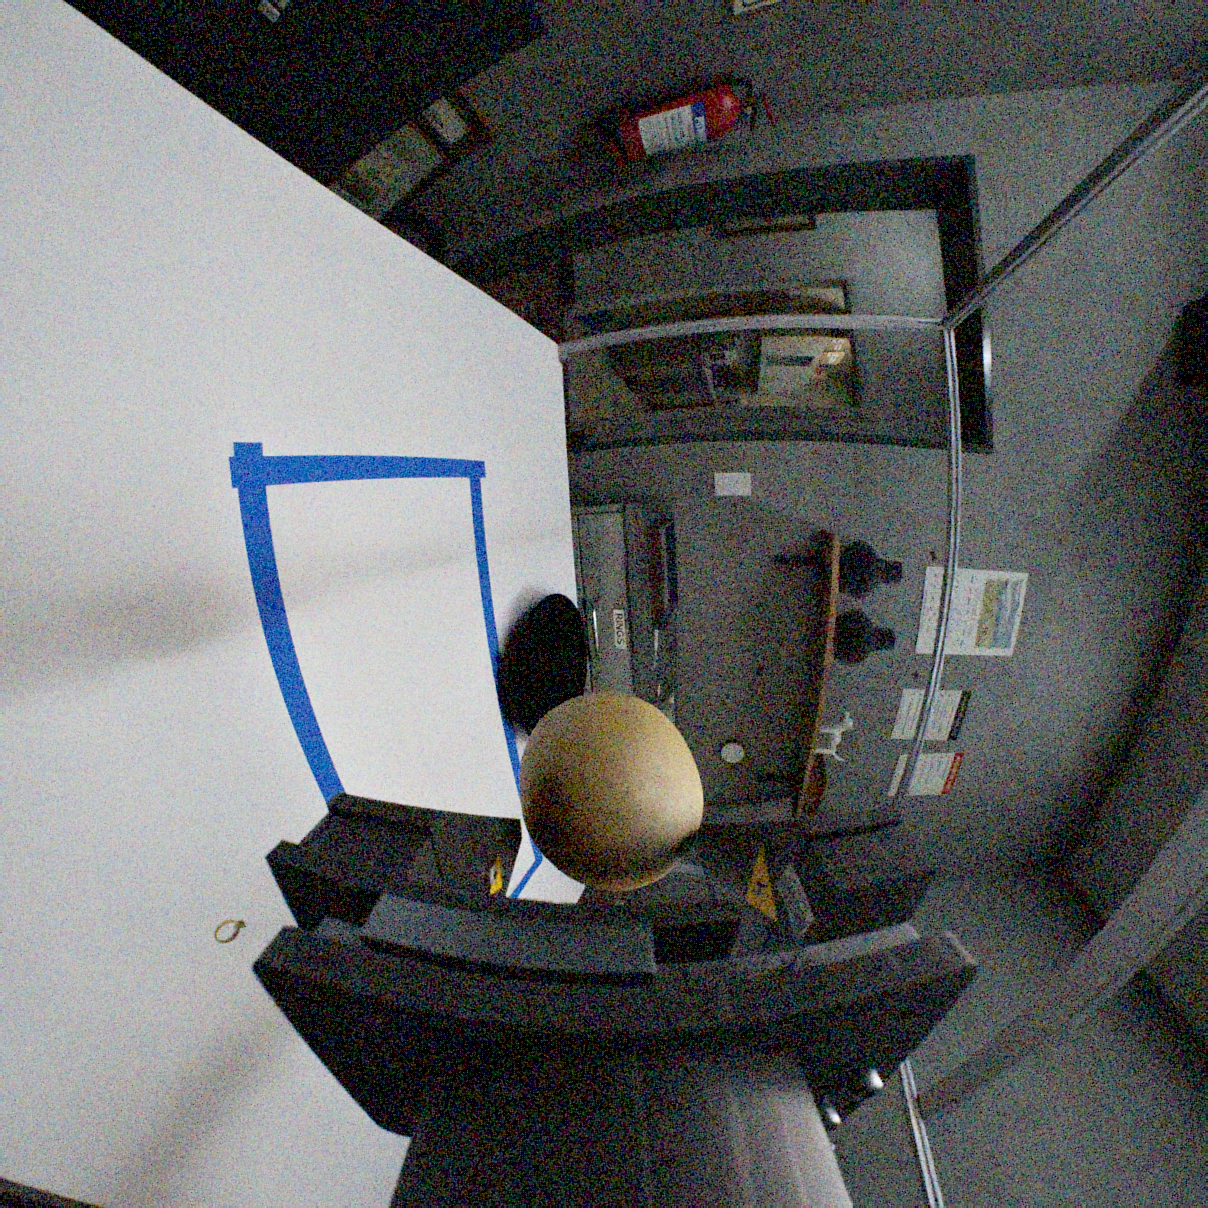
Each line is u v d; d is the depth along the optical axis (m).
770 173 0.765
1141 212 0.440
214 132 0.121
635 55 0.524
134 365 0.129
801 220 1.708
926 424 1.928
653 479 1.247
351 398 0.295
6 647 0.092
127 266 0.111
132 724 0.146
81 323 0.101
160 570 0.163
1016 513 0.857
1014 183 0.543
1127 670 0.803
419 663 0.423
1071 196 0.171
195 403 0.167
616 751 0.128
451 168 0.763
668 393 4.267
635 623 0.910
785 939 0.064
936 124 0.554
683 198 0.896
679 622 1.364
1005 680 1.002
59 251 0.084
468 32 0.262
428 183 0.791
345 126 0.352
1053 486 0.783
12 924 0.080
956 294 0.795
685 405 5.001
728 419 2.388
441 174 0.773
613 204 0.945
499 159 0.824
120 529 0.139
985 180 0.569
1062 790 0.989
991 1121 0.467
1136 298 0.518
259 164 0.152
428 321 0.365
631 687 0.975
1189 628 0.672
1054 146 0.466
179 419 0.160
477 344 0.458
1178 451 0.584
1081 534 0.780
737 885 0.096
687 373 3.609
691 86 0.602
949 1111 0.267
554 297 2.293
